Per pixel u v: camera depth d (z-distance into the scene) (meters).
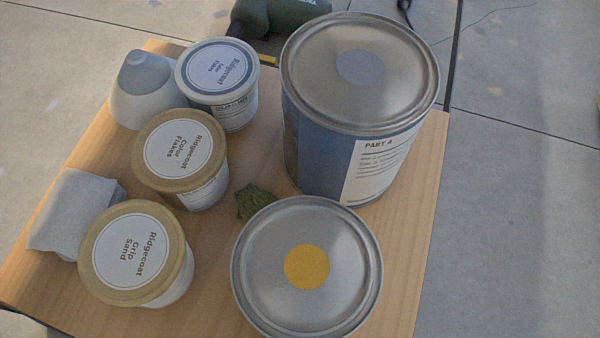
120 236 0.405
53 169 0.735
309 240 0.349
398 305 0.460
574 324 0.603
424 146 0.568
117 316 0.449
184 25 0.926
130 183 0.535
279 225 0.355
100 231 0.407
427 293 0.632
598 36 0.939
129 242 0.402
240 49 0.534
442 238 0.678
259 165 0.551
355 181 0.443
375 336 0.443
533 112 0.814
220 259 0.486
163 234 0.407
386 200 0.527
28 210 0.693
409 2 0.944
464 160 0.754
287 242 0.348
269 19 0.842
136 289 0.379
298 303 0.322
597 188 0.726
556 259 0.658
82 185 0.506
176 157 0.452
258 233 0.352
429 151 0.564
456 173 0.740
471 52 0.895
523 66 0.878
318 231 0.353
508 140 0.778
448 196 0.717
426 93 0.374
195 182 0.436
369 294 0.324
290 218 0.360
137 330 0.442
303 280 0.331
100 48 0.890
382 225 0.510
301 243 0.347
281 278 0.332
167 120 0.477
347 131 0.353
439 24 0.939
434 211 0.520
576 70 0.877
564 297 0.625
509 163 0.752
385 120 0.363
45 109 0.805
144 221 0.414
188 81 0.506
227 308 0.457
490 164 0.751
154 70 0.547
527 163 0.753
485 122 0.799
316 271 0.335
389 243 0.498
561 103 0.828
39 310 0.449
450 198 0.715
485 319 0.611
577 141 0.779
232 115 0.535
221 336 0.442
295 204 0.362
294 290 0.327
